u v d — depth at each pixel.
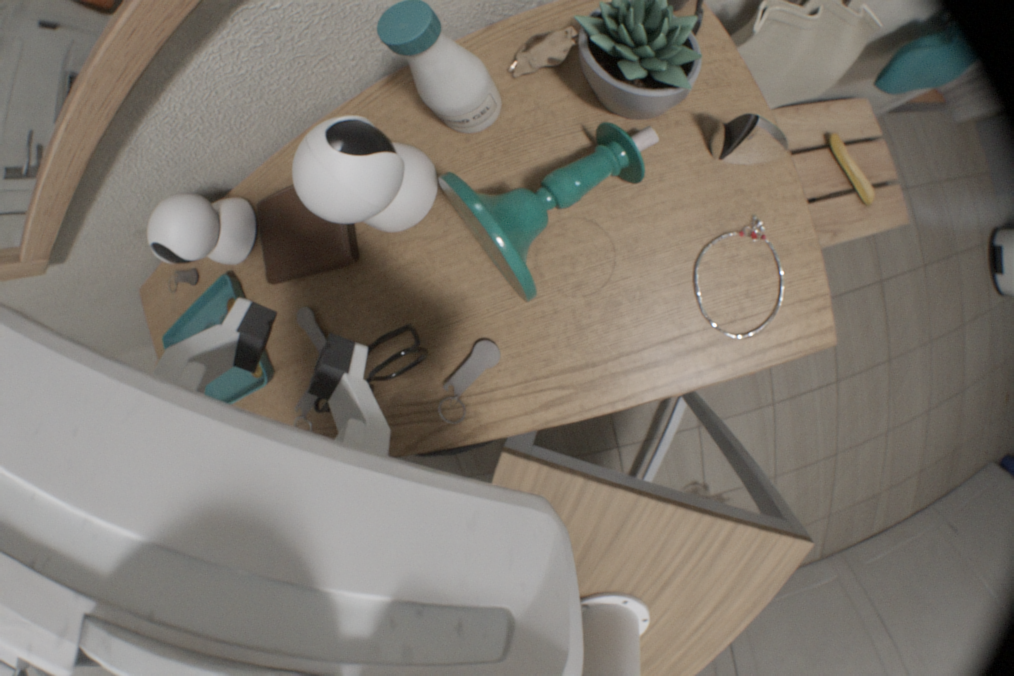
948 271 0.445
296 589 0.067
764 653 0.746
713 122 0.191
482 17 0.231
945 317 0.495
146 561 0.053
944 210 0.388
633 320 0.258
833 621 0.638
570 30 0.196
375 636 0.069
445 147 0.275
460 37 0.256
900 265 0.590
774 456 0.972
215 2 0.131
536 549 0.103
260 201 0.334
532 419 0.308
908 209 0.508
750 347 0.225
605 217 0.247
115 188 0.260
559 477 0.407
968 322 0.410
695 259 0.228
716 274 0.224
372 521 0.084
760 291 0.212
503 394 0.312
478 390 0.320
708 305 0.232
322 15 0.184
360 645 0.066
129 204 0.300
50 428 0.052
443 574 0.084
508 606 0.087
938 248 0.457
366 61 0.259
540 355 0.293
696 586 0.369
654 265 0.242
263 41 0.188
